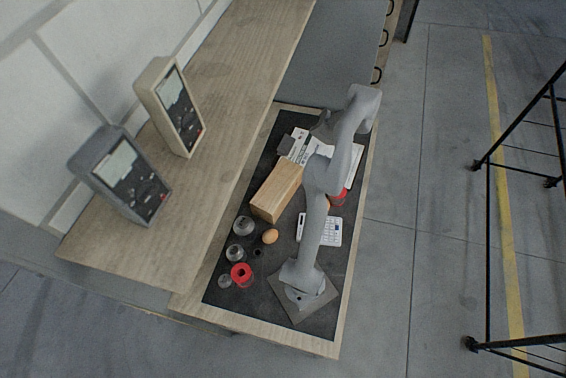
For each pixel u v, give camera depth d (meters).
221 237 0.971
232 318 0.841
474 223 1.930
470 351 1.555
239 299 0.866
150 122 0.621
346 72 1.094
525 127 2.340
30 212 0.433
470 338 1.535
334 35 0.986
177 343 1.616
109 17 0.491
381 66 2.038
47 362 1.588
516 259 1.799
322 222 0.608
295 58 1.101
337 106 1.245
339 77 1.121
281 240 0.957
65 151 0.466
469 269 1.777
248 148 0.579
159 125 0.494
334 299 0.858
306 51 1.065
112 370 1.559
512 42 2.911
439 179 2.113
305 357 1.564
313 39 1.018
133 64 0.561
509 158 2.190
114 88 0.530
